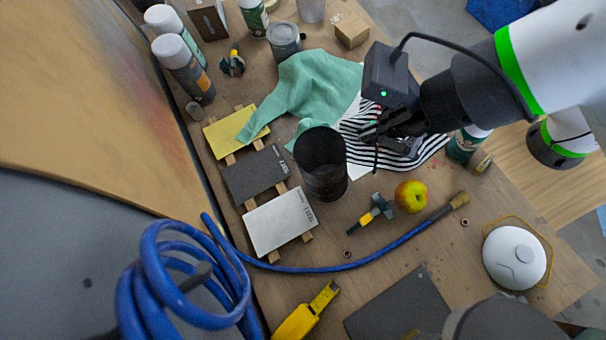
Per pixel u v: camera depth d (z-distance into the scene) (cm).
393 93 36.1
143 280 25.7
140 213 42.1
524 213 74.9
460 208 75.5
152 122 62.0
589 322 144.3
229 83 92.0
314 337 64.3
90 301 28.7
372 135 47.6
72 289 27.8
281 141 83.6
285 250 71.6
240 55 96.6
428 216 74.7
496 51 33.4
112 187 37.2
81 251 30.2
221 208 76.0
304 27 101.5
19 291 25.0
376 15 226.7
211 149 82.8
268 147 80.6
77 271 28.9
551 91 31.1
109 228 34.9
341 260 70.5
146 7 80.6
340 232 73.2
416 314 65.4
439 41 32.0
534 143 93.4
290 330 58.4
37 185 30.1
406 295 66.9
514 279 65.3
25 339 24.3
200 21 92.1
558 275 69.2
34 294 25.6
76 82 43.2
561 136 83.7
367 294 67.6
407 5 230.7
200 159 81.6
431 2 231.8
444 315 65.3
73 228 30.7
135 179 43.2
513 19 195.8
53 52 43.0
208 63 95.2
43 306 25.7
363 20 102.7
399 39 216.7
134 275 26.5
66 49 46.4
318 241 72.3
